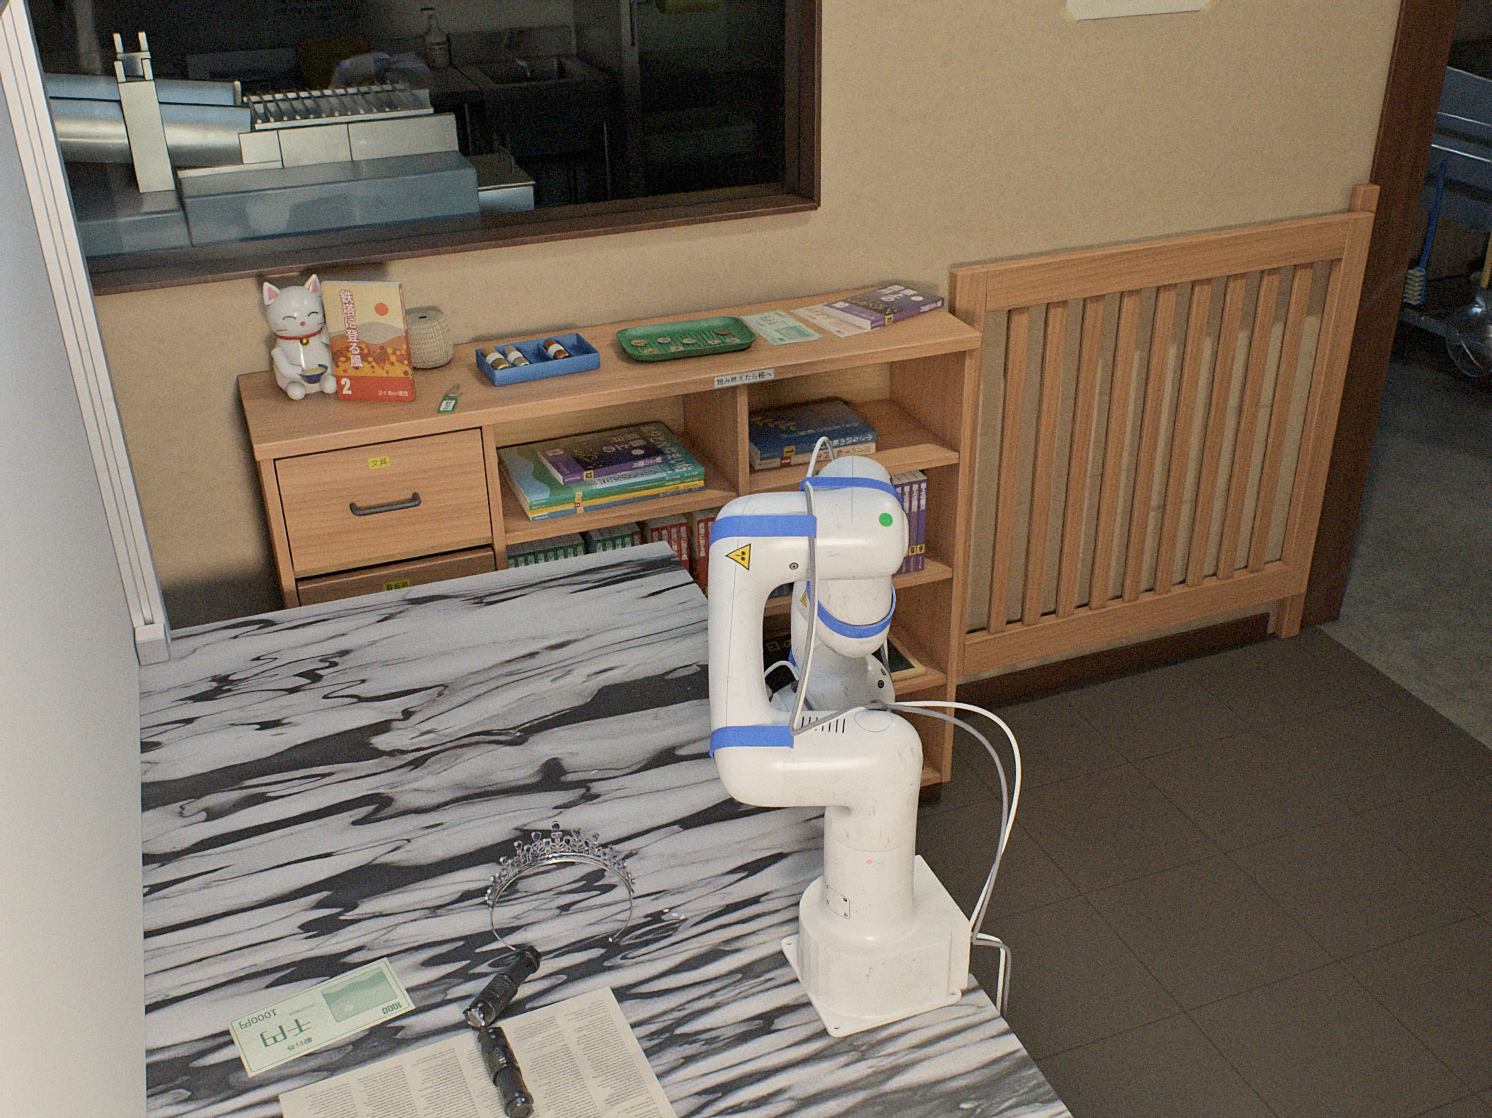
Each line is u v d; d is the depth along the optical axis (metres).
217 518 2.376
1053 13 2.519
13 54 1.574
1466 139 4.446
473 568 2.251
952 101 2.523
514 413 2.157
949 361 2.464
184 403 2.278
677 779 1.647
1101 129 2.651
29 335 1.427
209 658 1.887
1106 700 3.152
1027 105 2.577
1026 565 3.032
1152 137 2.697
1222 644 3.329
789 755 1.226
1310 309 3.009
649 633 1.924
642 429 2.508
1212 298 2.906
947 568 2.594
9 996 0.830
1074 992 2.408
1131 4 2.563
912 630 2.804
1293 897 2.599
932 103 2.511
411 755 1.695
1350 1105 2.196
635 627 1.938
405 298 2.331
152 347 2.225
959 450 2.488
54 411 1.509
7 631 1.030
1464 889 2.610
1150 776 2.914
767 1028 1.321
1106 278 2.693
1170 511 3.014
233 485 2.362
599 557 2.111
